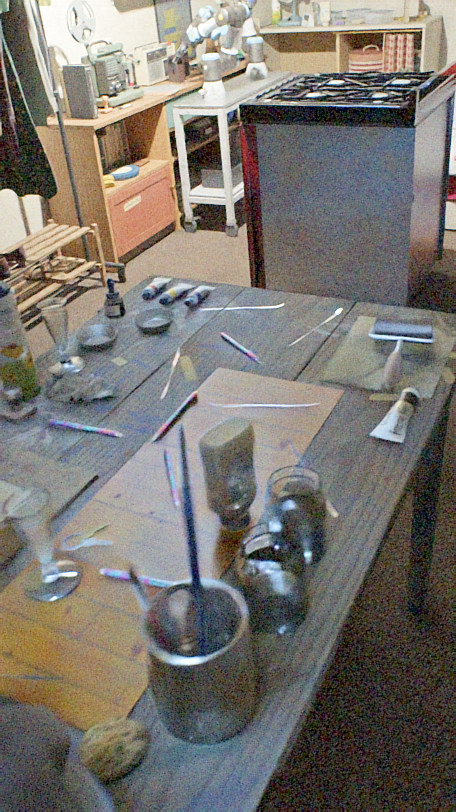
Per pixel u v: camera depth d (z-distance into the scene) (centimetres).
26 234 356.9
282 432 110.9
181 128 377.9
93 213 354.7
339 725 151.0
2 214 340.5
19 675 77.7
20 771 47.2
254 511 96.4
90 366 134.0
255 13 518.9
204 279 351.7
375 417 112.6
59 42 352.3
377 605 176.4
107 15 379.5
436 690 155.8
